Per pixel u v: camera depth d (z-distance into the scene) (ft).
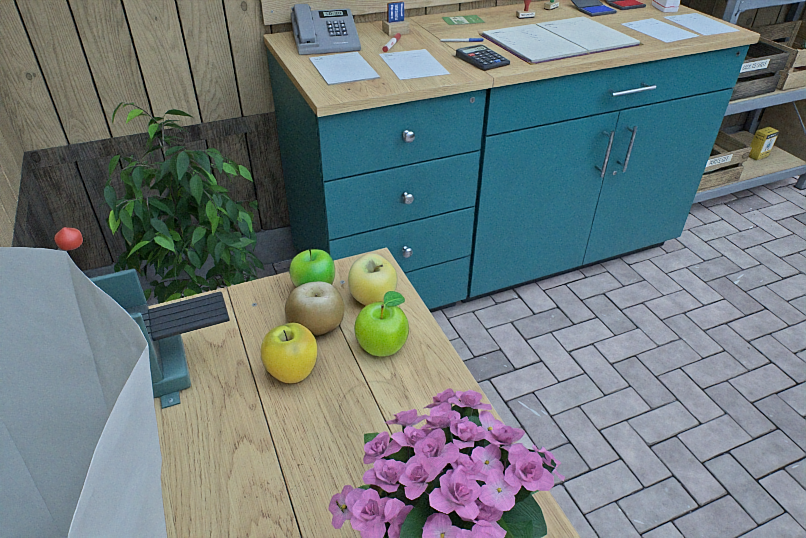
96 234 6.977
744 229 8.919
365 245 6.136
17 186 5.558
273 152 7.260
